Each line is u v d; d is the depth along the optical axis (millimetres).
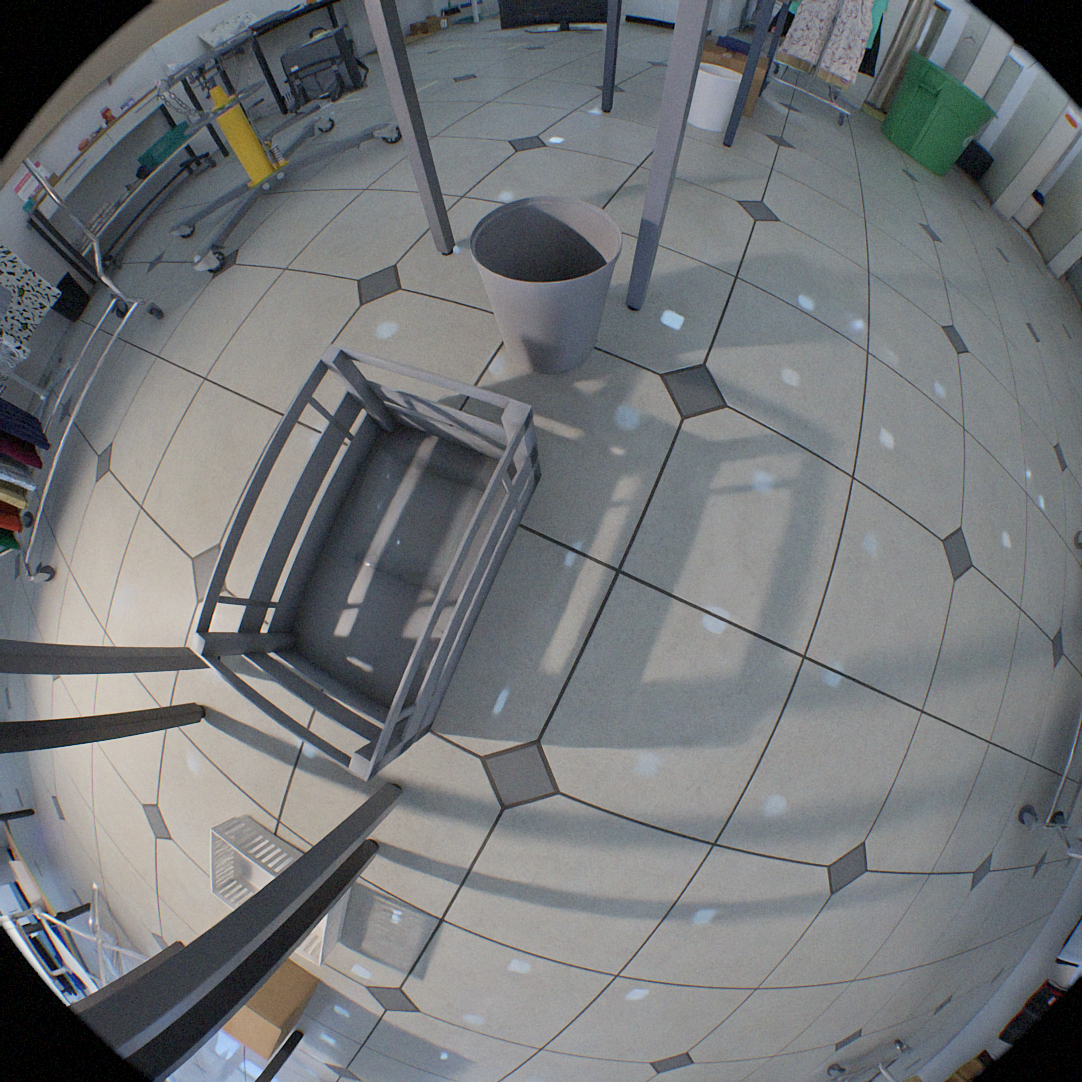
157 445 780
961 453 770
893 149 1190
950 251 965
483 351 800
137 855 546
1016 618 683
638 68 1202
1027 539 725
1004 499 748
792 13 592
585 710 674
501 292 556
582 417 770
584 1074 455
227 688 671
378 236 885
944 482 753
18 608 676
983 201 1231
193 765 631
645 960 564
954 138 795
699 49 234
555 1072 459
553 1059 477
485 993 541
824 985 502
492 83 1134
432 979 546
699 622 700
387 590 706
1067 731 588
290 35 824
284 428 503
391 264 859
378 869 608
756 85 895
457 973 554
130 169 729
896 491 747
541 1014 526
